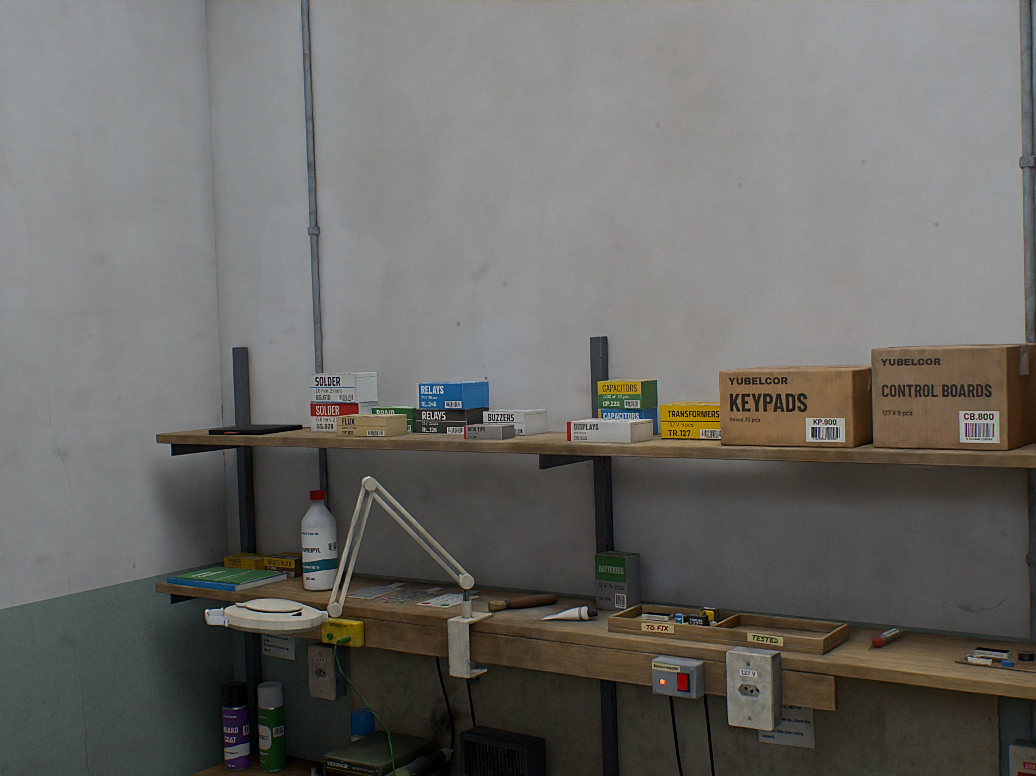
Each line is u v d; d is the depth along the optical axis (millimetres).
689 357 2416
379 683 2862
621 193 2477
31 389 2680
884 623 2237
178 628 2995
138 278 2905
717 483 2398
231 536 3112
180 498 3001
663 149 2423
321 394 2748
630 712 2512
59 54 2739
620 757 2530
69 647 2753
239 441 2712
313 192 2892
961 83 2119
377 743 2702
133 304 2894
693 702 2435
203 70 3064
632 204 2465
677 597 2456
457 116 2680
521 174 2600
